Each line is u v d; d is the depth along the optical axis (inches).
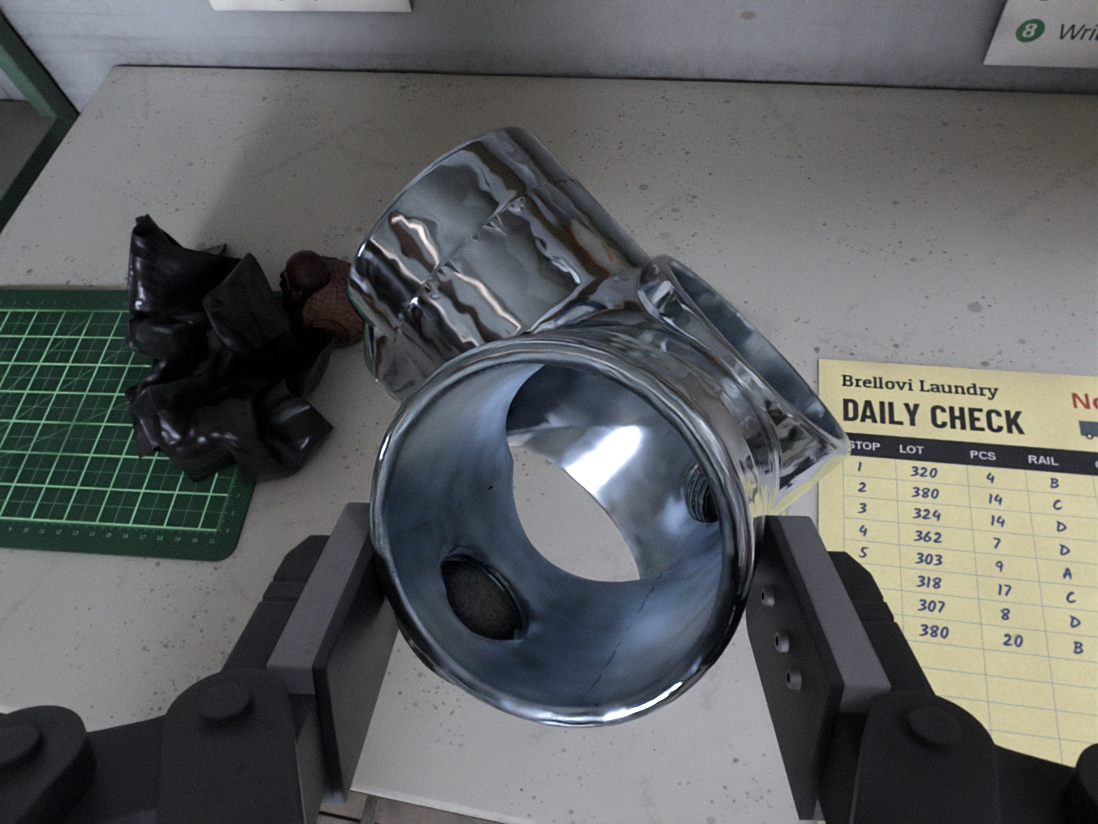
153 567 20.54
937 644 17.37
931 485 19.13
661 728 17.25
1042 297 21.38
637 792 16.69
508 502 5.55
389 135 27.53
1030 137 24.16
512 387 5.03
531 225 5.36
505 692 4.06
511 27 26.94
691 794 16.56
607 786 16.81
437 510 4.64
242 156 27.90
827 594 3.95
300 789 2.86
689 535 6.54
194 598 19.98
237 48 29.92
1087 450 19.09
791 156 24.90
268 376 20.92
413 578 4.27
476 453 5.08
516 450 20.97
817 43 25.33
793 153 24.95
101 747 3.22
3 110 34.19
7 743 2.91
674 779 16.73
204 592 20.03
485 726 17.69
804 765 3.72
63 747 2.97
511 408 6.80
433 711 17.98
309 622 3.69
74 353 24.22
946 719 3.11
